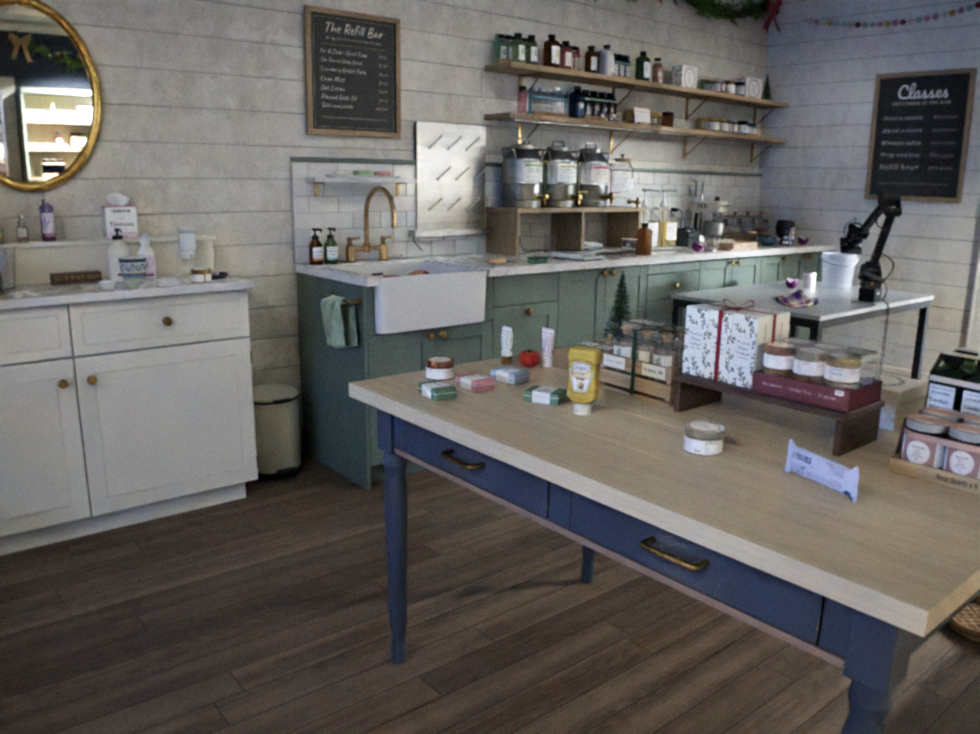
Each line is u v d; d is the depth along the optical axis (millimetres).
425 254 4023
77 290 2684
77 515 2755
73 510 2743
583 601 2475
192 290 2839
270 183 3460
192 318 2889
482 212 4185
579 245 4377
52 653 2127
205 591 2489
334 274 3311
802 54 5384
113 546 2776
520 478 1598
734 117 5483
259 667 2102
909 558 1071
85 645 2172
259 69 3331
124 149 3052
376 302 3189
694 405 1795
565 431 1617
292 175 3493
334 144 3618
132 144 3067
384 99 3721
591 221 4738
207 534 2894
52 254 2857
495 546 2846
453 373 2036
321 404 3568
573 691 2027
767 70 5606
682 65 4809
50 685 1988
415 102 3847
